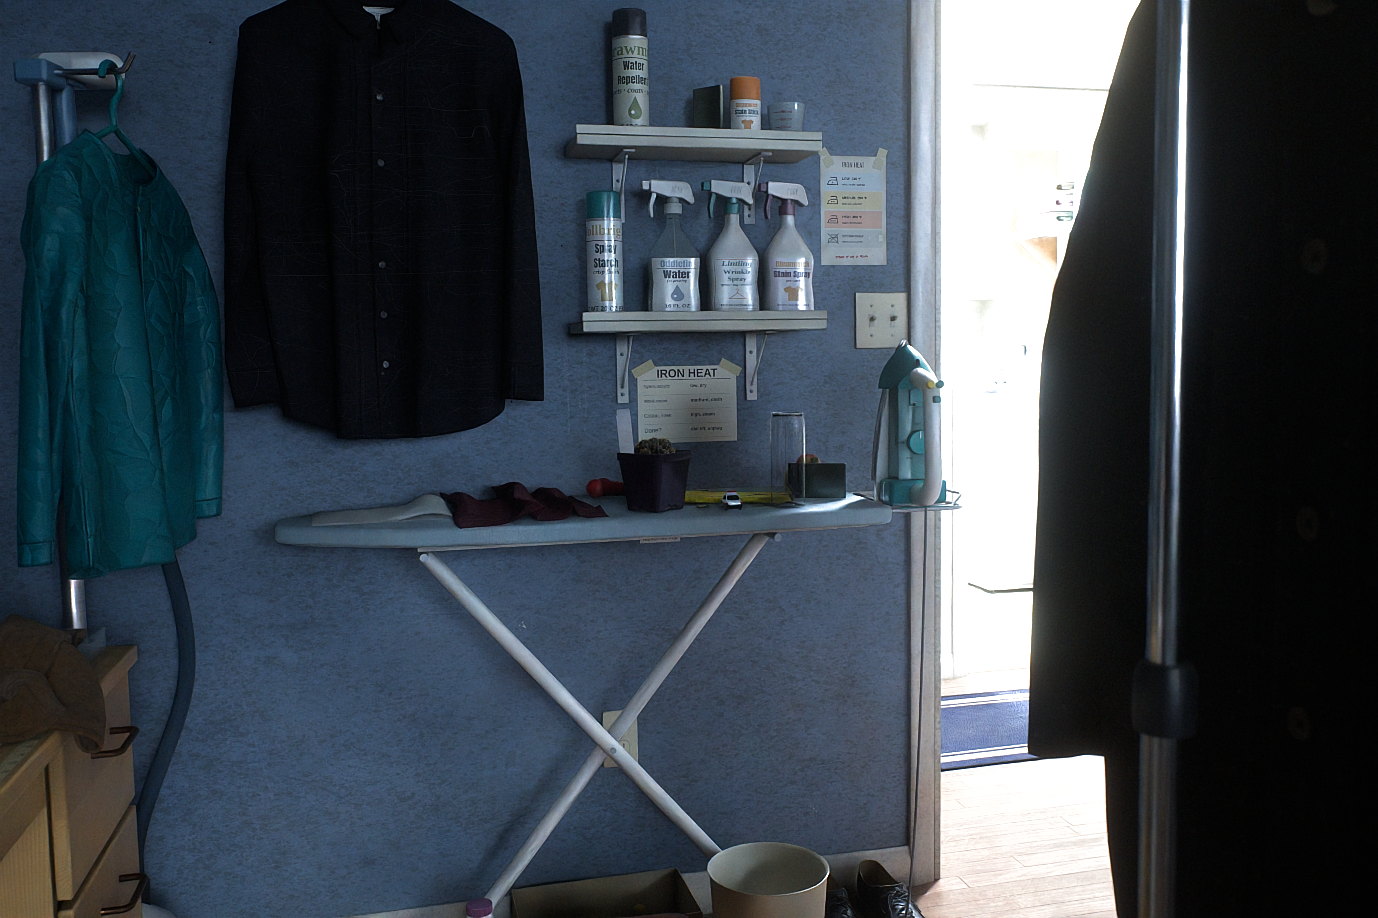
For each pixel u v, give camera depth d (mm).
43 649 1330
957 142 3922
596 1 2217
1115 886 1031
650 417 2306
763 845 2119
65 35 2003
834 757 2462
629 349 2201
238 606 2147
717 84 2286
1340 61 735
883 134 2378
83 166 1618
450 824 2275
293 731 2188
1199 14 875
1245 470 839
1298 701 801
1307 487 785
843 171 2362
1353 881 753
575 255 2245
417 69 1984
